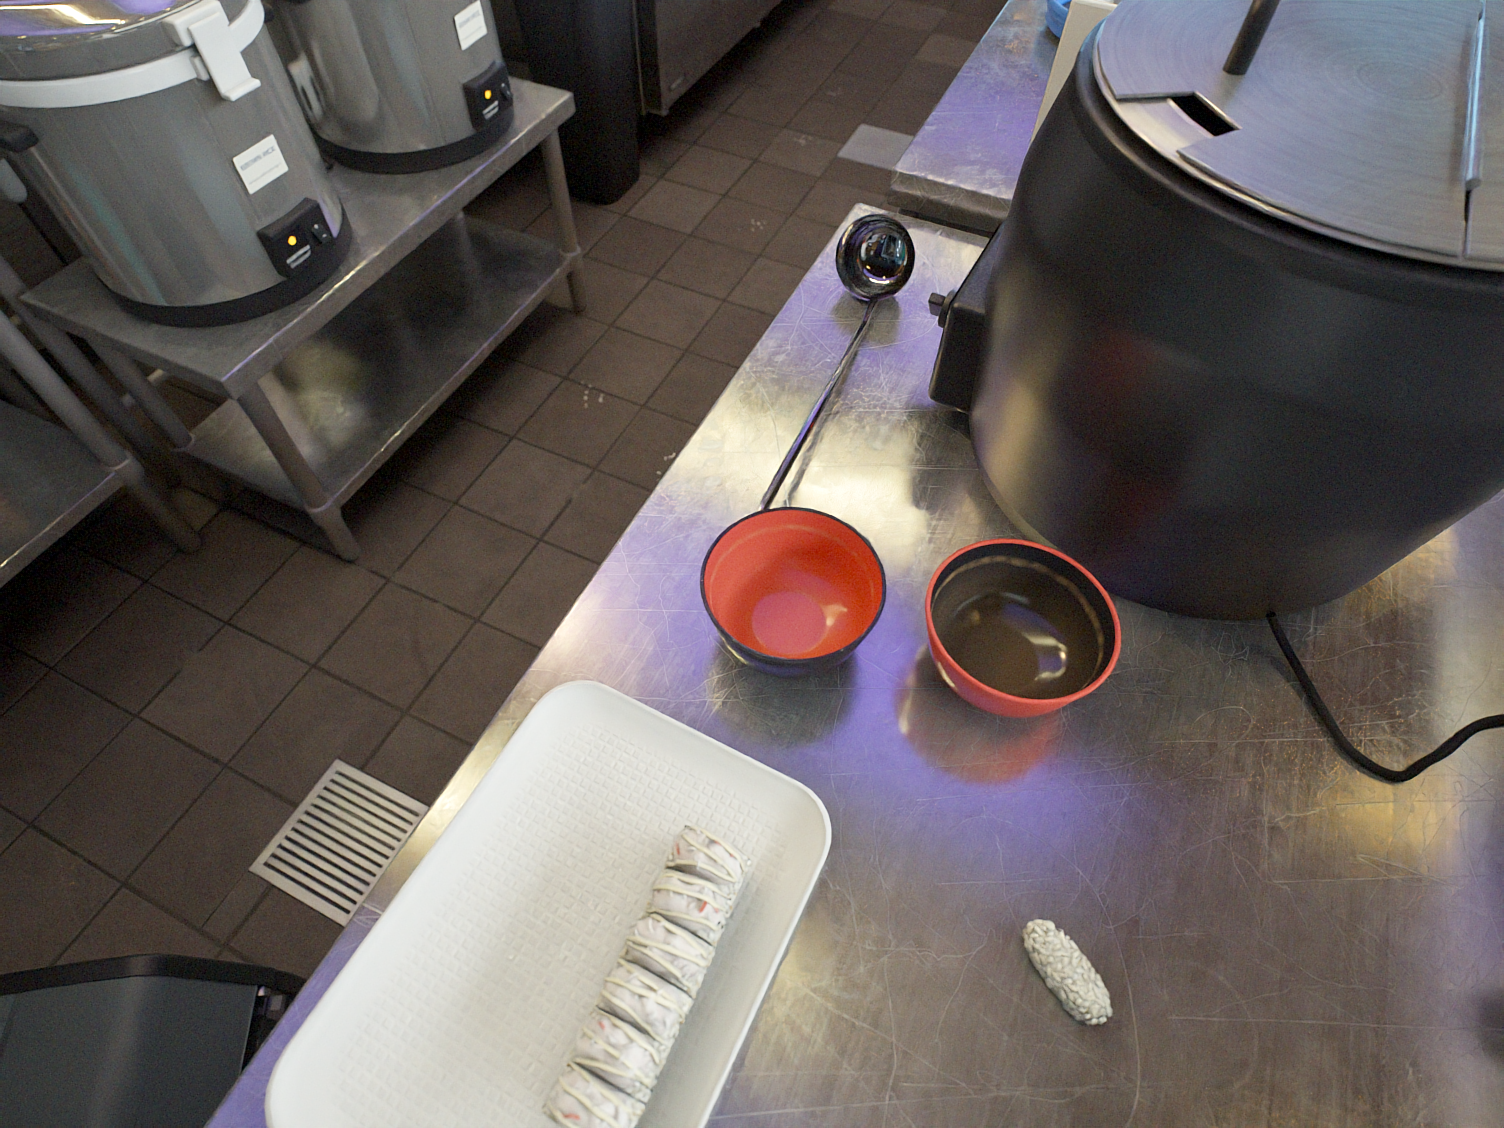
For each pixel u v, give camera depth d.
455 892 0.451
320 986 0.428
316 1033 0.404
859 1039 0.416
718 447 0.645
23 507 1.378
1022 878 0.461
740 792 0.482
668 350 1.983
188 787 1.363
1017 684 0.517
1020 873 0.463
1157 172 0.391
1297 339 0.379
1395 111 0.404
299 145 1.204
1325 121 0.398
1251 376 0.397
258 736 1.415
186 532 1.590
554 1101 0.362
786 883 0.452
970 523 0.604
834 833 0.475
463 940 0.437
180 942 1.229
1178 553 0.502
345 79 1.358
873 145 2.518
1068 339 0.463
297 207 1.214
